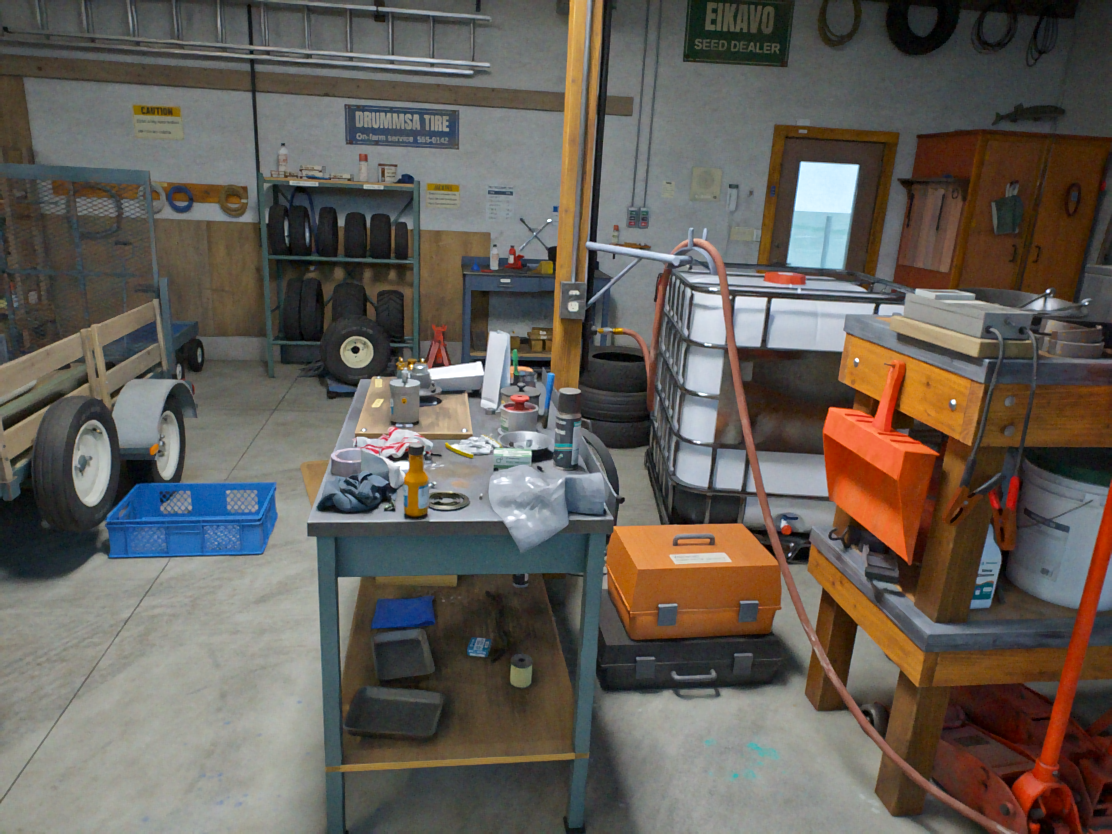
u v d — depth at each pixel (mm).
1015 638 1867
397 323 6109
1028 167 6075
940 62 6603
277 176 5727
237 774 2072
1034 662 1903
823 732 2352
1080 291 6590
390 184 5759
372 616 2405
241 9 5810
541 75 6218
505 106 6215
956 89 6688
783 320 3143
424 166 6303
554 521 1648
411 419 2180
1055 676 1925
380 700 2018
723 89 6434
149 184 4068
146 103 5909
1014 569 2087
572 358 2715
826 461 2213
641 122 6425
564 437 1935
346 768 1798
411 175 5868
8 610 2768
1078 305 2029
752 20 6303
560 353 2704
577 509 1700
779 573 2481
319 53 5748
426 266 6528
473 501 1742
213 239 6245
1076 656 1792
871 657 2751
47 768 2060
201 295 6359
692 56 6323
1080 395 1699
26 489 3783
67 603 2830
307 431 4838
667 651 2470
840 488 2224
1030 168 6079
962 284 6290
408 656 2209
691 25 6253
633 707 2420
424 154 6276
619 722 2349
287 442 4624
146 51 5716
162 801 1972
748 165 6644
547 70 6213
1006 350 1659
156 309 4104
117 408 3443
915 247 6747
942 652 1856
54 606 2807
